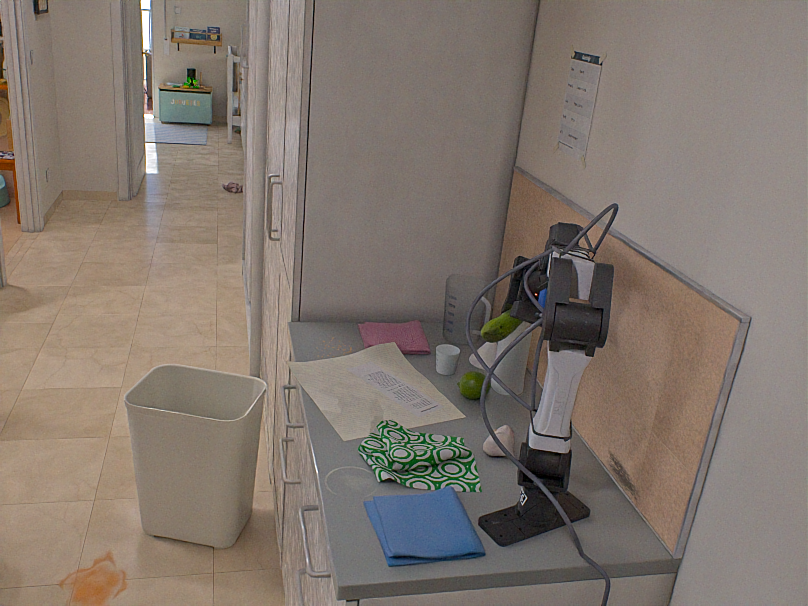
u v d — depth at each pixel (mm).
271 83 2850
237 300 4374
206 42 9086
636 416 1370
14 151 4907
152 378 2505
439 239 2007
